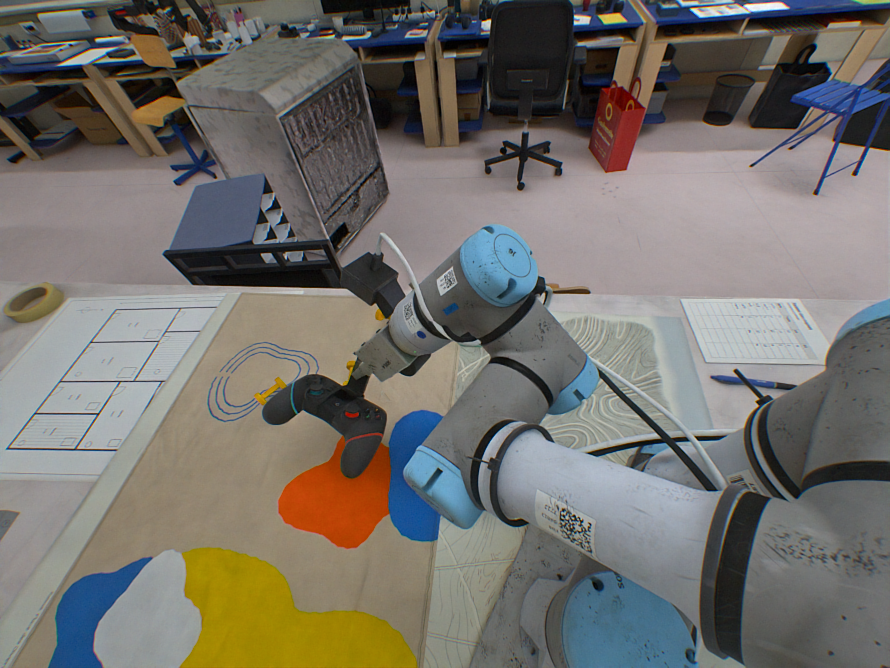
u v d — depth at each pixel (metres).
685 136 2.939
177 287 0.874
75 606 0.491
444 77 2.769
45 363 0.763
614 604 0.273
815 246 2.083
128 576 0.507
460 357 0.681
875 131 2.276
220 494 0.565
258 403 0.657
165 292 0.867
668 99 3.343
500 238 0.276
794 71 2.735
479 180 2.811
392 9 3.061
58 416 0.680
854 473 0.130
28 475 0.613
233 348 0.741
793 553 0.122
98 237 2.794
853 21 2.294
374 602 0.465
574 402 0.300
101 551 0.530
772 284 1.943
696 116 3.122
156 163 3.489
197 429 0.636
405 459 0.573
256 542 0.519
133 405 0.680
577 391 0.307
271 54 1.951
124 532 0.543
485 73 2.386
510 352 0.293
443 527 0.510
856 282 1.902
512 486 0.213
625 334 0.680
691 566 0.139
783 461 0.185
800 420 0.177
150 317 0.819
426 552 0.493
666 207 2.413
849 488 0.128
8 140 4.023
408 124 3.223
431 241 2.413
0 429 0.674
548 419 0.593
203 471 0.589
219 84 1.726
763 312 0.681
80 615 0.484
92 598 0.495
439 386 0.646
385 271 0.375
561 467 0.199
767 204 2.342
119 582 0.504
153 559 0.517
